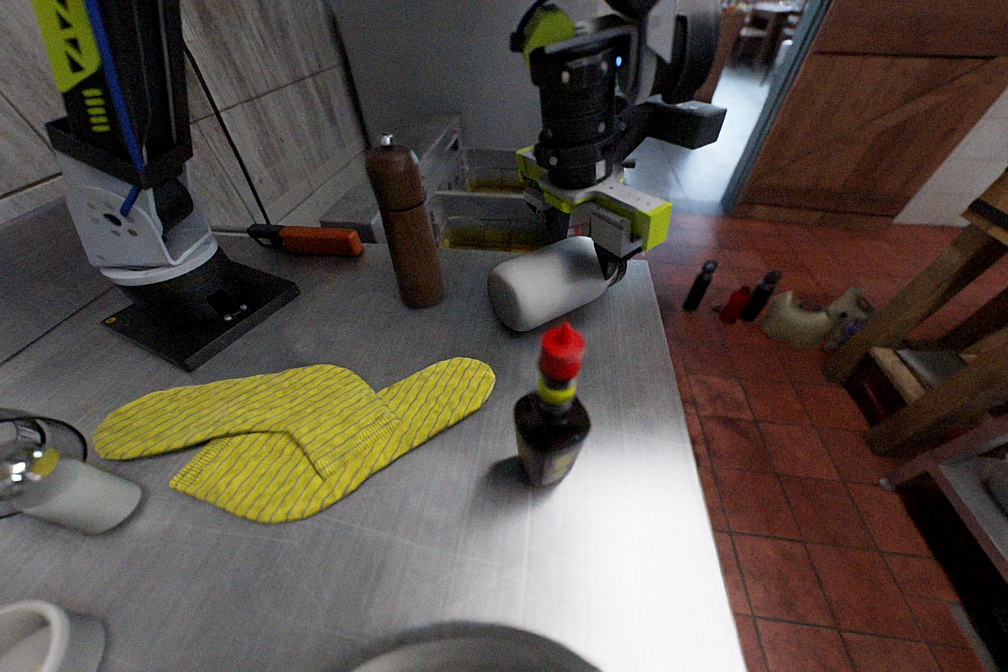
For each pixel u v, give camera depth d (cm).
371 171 30.5
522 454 24.9
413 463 28.4
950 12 152.9
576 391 33.1
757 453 122.6
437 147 77.2
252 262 48.5
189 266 34.1
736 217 239.6
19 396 33.3
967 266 100.8
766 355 153.6
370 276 46.0
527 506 26.0
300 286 44.6
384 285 44.6
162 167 28.2
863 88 177.6
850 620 91.0
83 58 21.7
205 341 35.9
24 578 23.2
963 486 94.7
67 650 18.7
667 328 165.7
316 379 33.5
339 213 53.9
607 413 31.4
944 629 89.6
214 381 34.3
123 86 22.9
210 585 22.8
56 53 21.5
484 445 29.4
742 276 193.3
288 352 36.8
